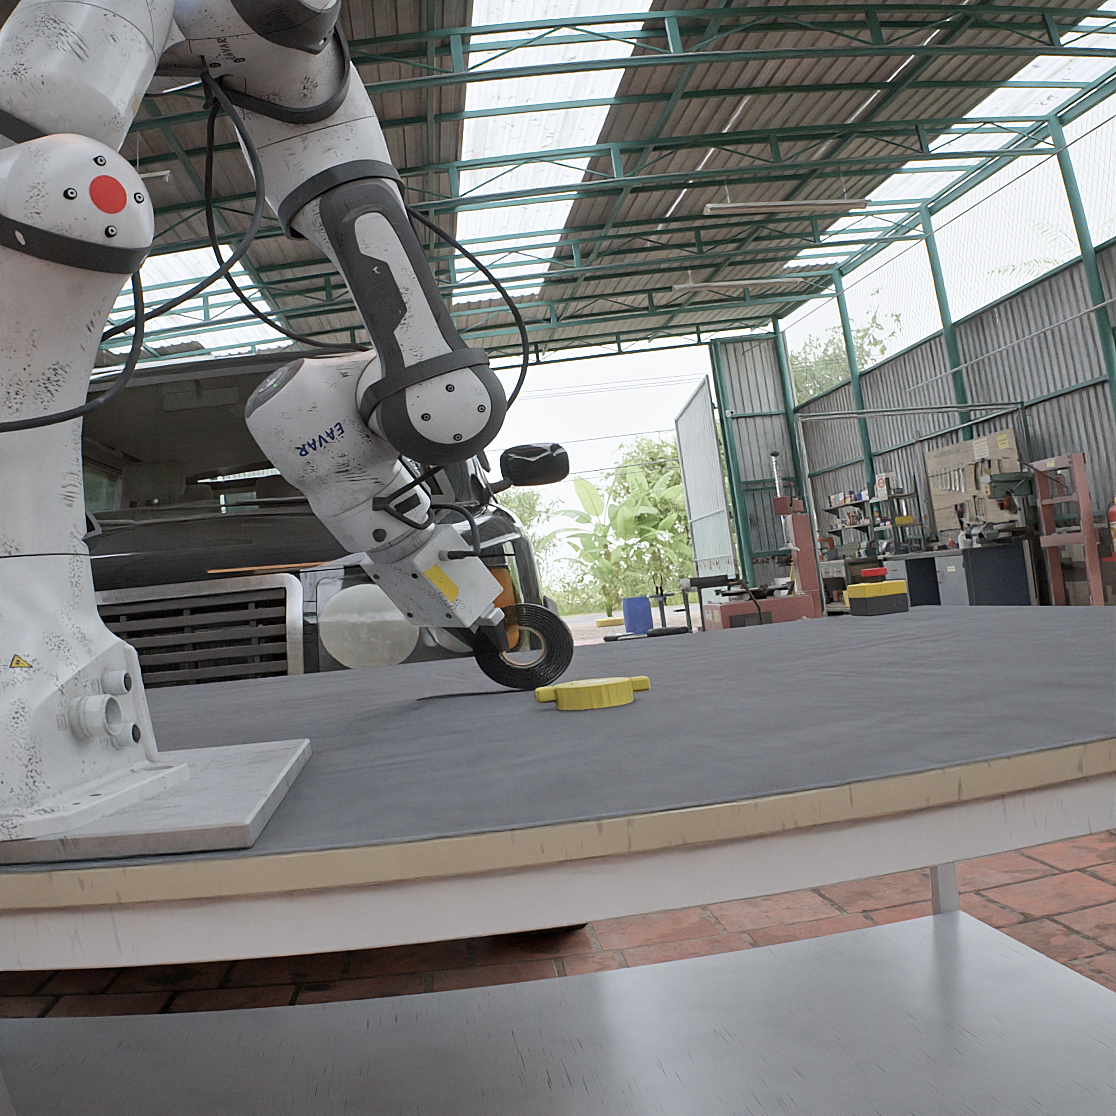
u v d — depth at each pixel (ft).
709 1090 4.018
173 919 1.453
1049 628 3.643
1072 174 27.400
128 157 23.191
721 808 1.525
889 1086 3.829
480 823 1.544
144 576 6.150
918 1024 4.382
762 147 29.736
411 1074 4.421
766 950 5.637
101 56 1.977
